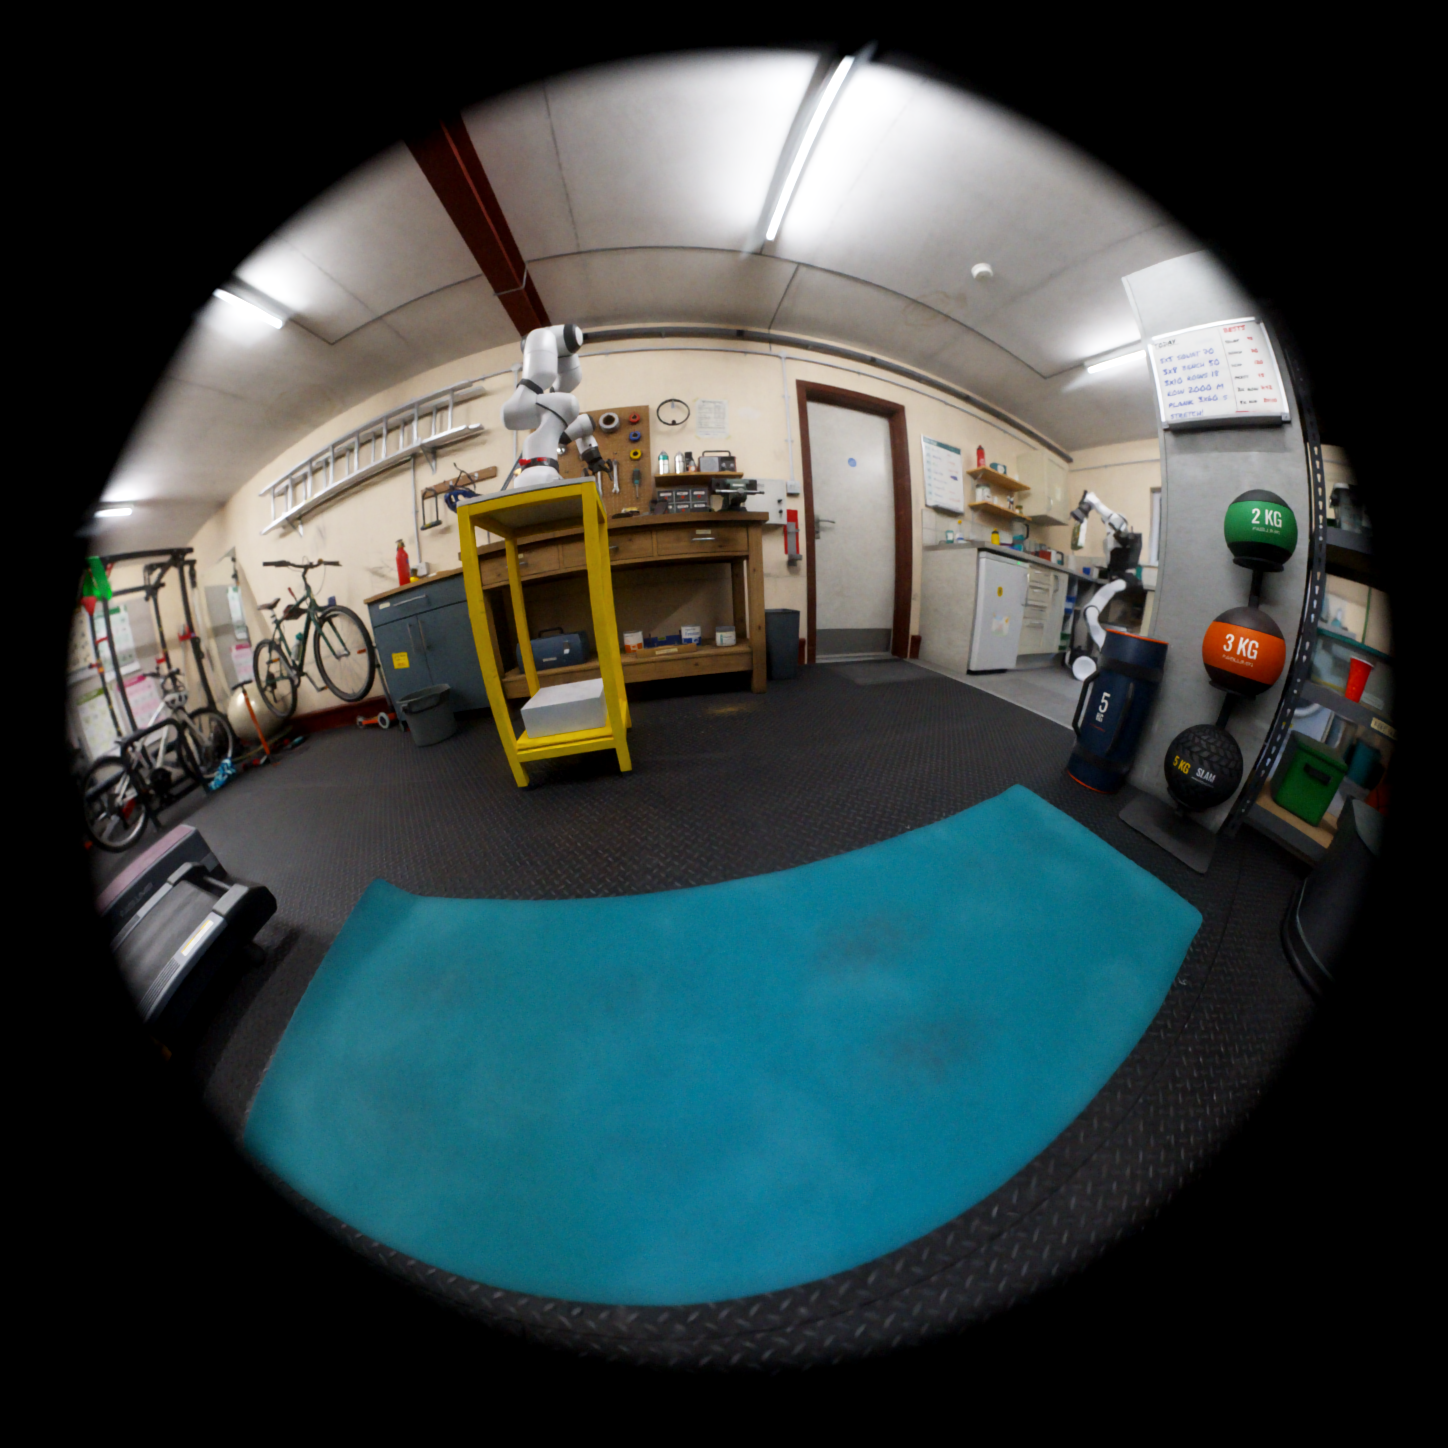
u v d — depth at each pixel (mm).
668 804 827
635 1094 225
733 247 632
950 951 369
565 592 1754
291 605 933
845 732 1174
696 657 1532
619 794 872
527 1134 151
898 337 1175
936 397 1550
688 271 775
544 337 490
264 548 867
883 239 482
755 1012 335
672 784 916
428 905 438
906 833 643
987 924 392
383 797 783
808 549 1914
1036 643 1888
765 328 1258
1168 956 177
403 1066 163
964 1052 224
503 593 1661
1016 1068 177
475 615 667
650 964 408
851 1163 139
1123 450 1248
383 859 528
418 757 1089
